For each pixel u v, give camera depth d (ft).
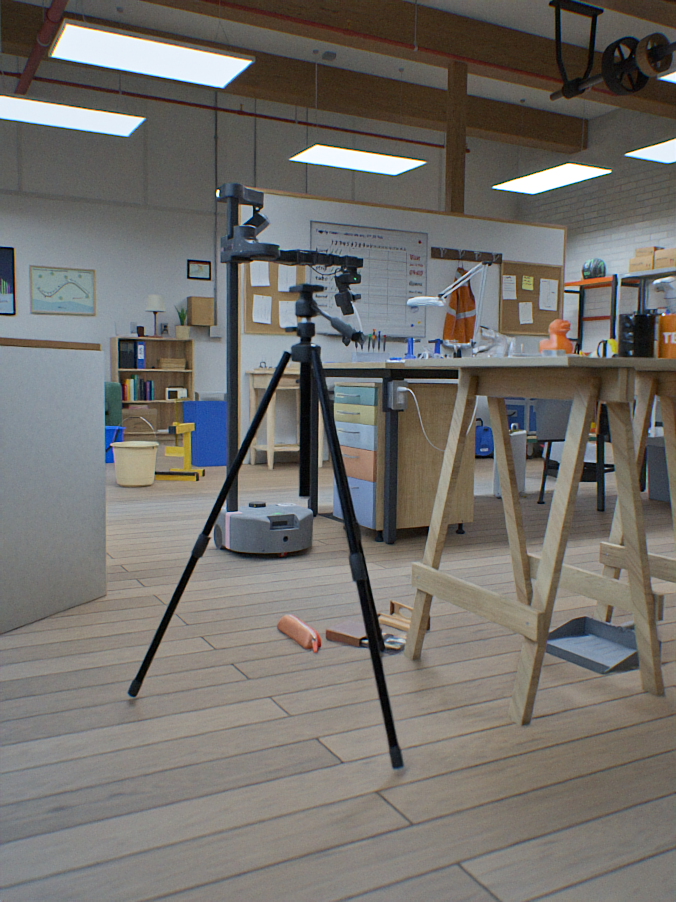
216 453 20.492
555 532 5.534
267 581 9.198
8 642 7.027
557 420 12.284
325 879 3.784
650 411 7.712
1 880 3.747
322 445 20.563
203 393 28.943
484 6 22.219
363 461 11.457
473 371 6.835
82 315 27.586
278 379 5.625
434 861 3.934
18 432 7.313
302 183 30.879
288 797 4.512
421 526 12.668
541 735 5.332
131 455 16.370
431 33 22.369
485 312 24.285
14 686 6.050
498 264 24.363
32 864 3.871
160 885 3.725
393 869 3.867
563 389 5.873
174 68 18.580
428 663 6.641
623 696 6.002
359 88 27.158
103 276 27.800
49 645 6.963
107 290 27.898
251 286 20.801
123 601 8.326
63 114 22.008
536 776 4.784
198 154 28.964
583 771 4.852
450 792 4.588
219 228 29.534
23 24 22.339
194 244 29.159
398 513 11.470
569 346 6.447
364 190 32.110
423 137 33.149
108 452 20.929
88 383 8.141
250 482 17.539
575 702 5.880
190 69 18.630
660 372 7.715
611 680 6.317
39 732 5.285
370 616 5.020
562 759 5.001
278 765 4.880
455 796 4.545
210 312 29.065
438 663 6.643
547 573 5.527
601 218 31.362
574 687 6.165
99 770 4.792
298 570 9.732
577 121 31.544
